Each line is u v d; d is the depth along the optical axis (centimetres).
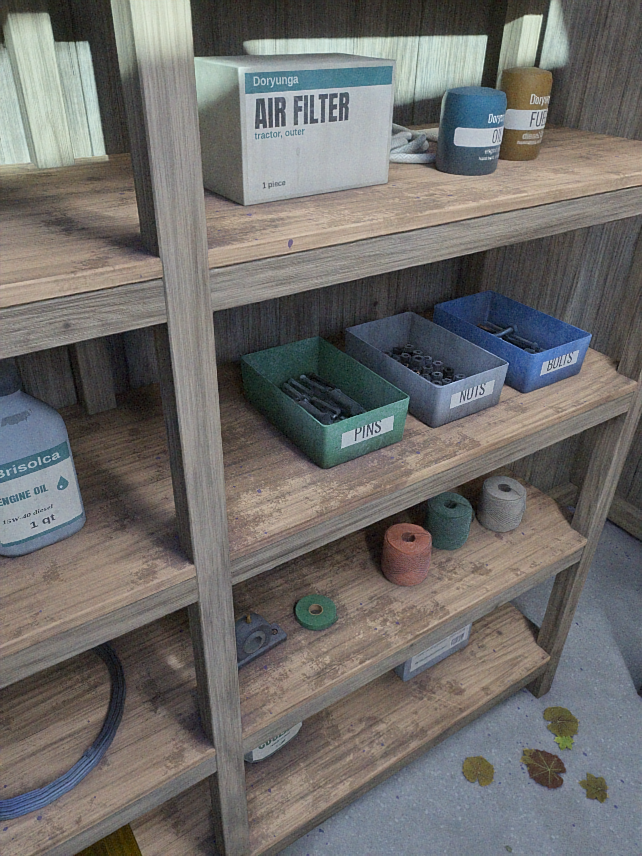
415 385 102.4
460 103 81.8
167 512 85.0
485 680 149.9
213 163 74.4
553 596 149.1
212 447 70.4
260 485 90.0
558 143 105.3
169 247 57.4
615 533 215.5
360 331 116.5
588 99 145.2
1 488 72.2
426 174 86.0
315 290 128.5
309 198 75.1
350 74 71.9
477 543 134.2
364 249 69.5
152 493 88.1
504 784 146.6
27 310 53.5
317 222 67.4
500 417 105.7
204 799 126.8
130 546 79.7
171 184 55.0
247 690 105.1
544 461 209.2
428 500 132.1
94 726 99.6
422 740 137.7
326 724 140.1
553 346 121.6
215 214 69.0
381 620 117.3
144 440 98.4
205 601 81.0
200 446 69.4
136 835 121.3
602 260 176.0
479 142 83.4
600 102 147.7
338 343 126.7
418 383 101.6
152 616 77.5
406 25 113.1
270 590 122.6
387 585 124.2
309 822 126.1
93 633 73.7
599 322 189.2
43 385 107.4
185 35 50.3
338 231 66.5
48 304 54.2
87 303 55.9
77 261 56.5
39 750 96.4
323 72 70.0
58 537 79.4
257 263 63.2
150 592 75.4
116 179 80.4
